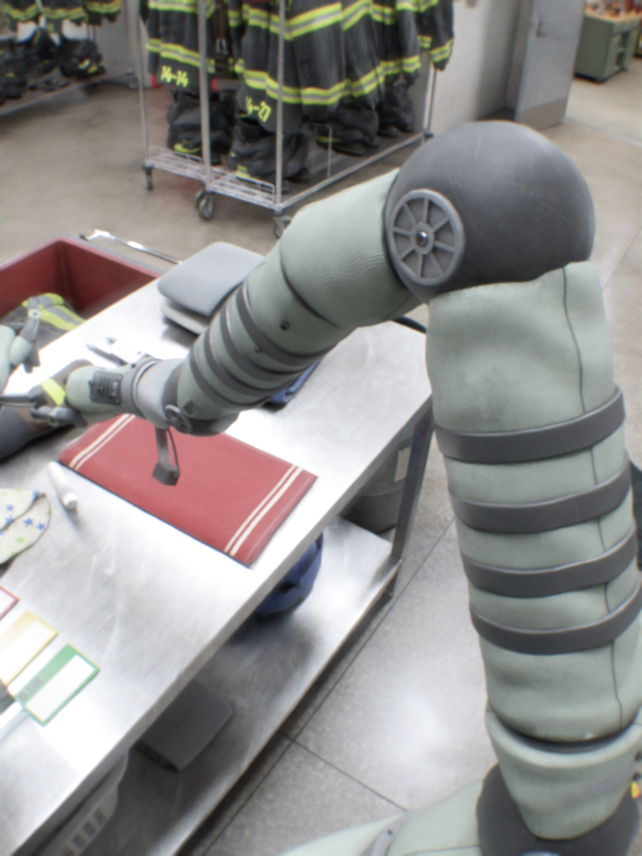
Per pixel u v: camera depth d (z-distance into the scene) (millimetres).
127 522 1031
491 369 300
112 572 962
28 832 681
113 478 1083
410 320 1984
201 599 938
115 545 997
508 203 273
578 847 373
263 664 1616
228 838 1475
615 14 7153
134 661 861
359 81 3281
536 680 342
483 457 316
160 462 680
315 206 387
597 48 6967
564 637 327
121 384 680
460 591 2035
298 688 1574
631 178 4803
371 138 4096
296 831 1498
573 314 293
